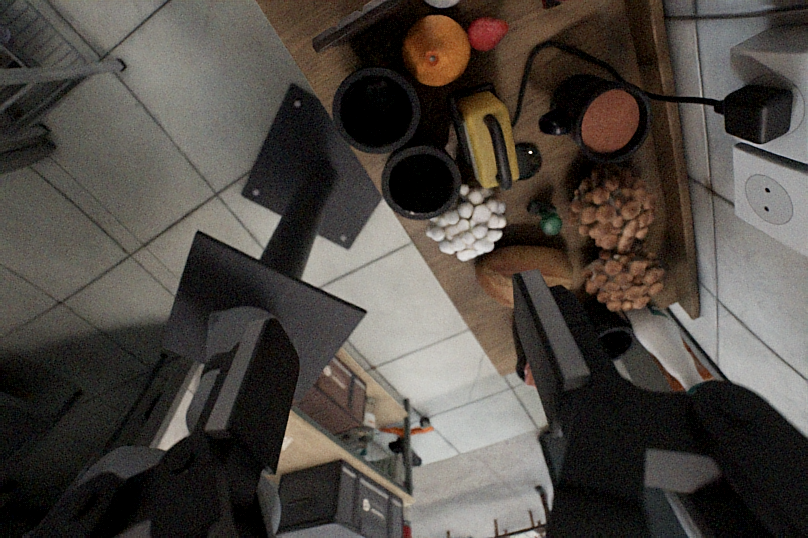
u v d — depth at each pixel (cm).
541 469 287.5
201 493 6.1
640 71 43.5
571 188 52.6
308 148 136.6
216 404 7.9
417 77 39.6
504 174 36.1
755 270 41.3
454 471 279.5
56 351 192.3
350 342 193.8
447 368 208.2
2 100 91.3
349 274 170.1
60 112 124.3
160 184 141.7
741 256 42.9
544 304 8.6
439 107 45.9
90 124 127.1
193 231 154.3
